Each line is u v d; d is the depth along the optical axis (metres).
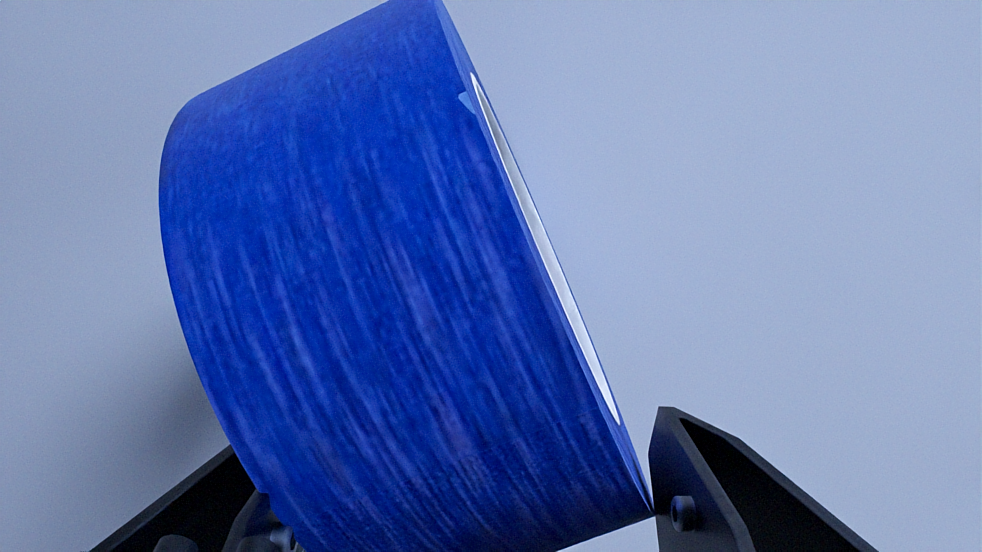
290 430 0.086
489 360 0.083
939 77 0.182
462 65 0.103
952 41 0.180
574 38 0.181
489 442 0.087
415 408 0.085
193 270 0.088
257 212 0.088
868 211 0.194
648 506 0.105
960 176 0.190
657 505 0.120
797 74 0.183
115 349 0.211
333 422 0.086
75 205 0.198
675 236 0.197
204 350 0.086
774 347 0.206
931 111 0.185
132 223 0.199
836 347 0.206
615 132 0.188
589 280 0.201
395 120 0.086
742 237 0.197
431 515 0.092
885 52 0.181
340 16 0.181
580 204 0.195
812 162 0.190
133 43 0.184
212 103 0.105
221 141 0.096
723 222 0.195
